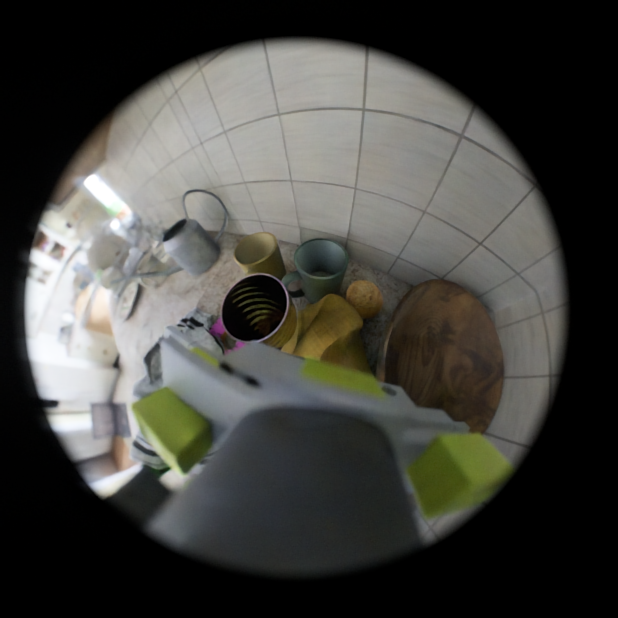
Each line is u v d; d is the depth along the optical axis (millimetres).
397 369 208
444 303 185
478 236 99
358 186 155
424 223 146
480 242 102
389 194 142
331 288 218
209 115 86
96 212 670
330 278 190
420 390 185
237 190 241
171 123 85
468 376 146
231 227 382
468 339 163
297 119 91
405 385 195
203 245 313
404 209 148
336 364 129
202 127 105
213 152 155
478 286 151
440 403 158
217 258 372
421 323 218
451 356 186
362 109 60
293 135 114
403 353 216
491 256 100
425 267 209
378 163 111
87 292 760
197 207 333
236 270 342
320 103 66
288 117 90
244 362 52
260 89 56
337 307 212
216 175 208
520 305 88
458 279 176
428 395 178
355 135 91
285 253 339
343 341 151
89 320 626
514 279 84
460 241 126
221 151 153
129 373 280
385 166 110
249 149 146
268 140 127
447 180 79
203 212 350
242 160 168
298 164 156
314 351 180
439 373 187
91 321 650
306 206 230
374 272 290
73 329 606
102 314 768
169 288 369
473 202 74
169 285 374
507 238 65
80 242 619
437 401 163
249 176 200
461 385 150
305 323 185
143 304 374
